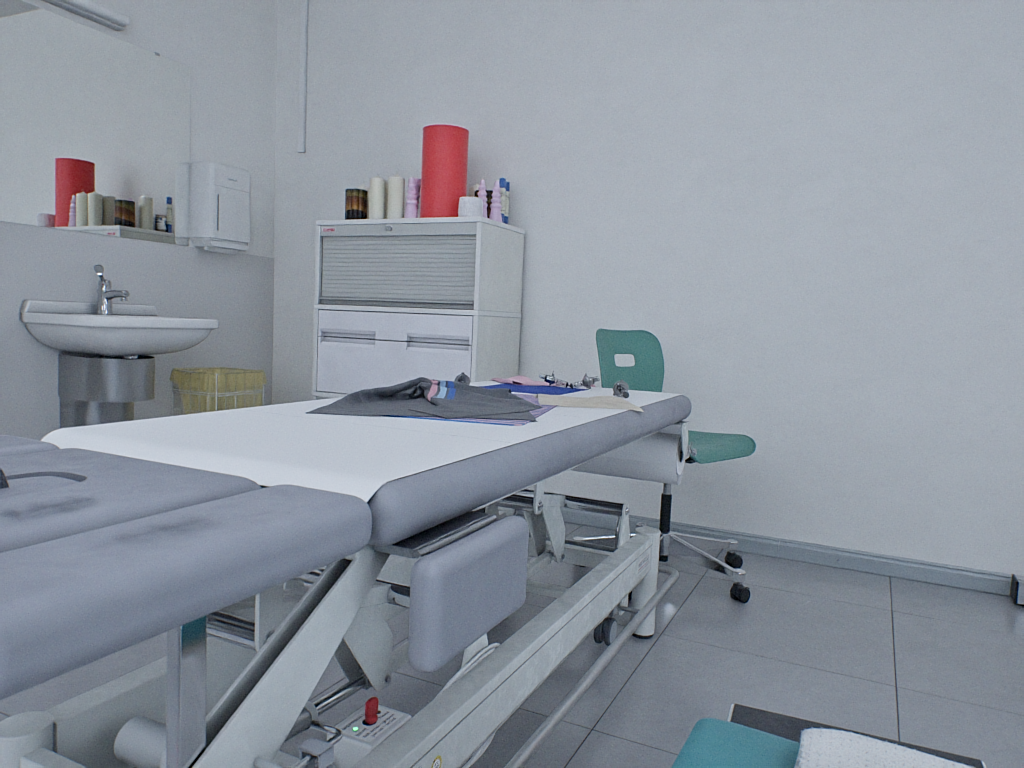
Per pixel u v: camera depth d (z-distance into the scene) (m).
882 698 1.846
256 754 0.724
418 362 3.157
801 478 2.924
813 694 1.851
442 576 0.813
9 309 2.830
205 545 0.601
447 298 3.104
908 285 2.729
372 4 3.684
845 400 2.841
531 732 1.625
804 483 2.921
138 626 0.533
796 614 2.374
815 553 2.899
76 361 2.962
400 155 3.658
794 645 2.137
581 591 1.646
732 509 3.047
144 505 0.719
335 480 0.861
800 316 2.895
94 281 3.128
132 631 0.530
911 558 2.770
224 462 0.936
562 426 1.362
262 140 3.916
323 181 3.873
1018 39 2.546
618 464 2.208
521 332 3.421
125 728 1.075
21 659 0.460
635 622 1.768
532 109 3.341
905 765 0.738
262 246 3.970
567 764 1.515
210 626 0.967
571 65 3.250
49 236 2.946
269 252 4.019
